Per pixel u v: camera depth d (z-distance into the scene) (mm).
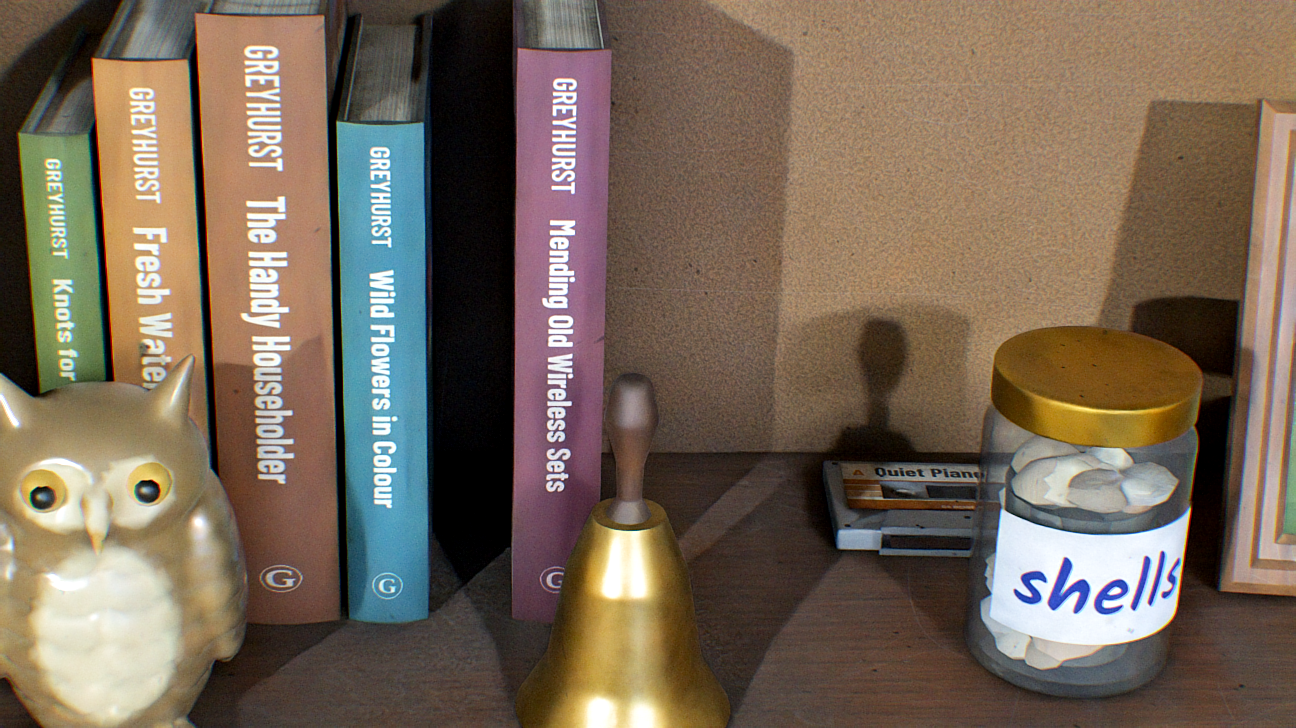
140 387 723
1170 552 779
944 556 883
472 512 904
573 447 802
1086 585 772
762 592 854
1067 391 760
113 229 760
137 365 779
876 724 776
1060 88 904
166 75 739
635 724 749
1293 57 905
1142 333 950
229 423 792
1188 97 909
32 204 755
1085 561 768
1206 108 911
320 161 756
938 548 880
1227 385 962
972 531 878
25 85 877
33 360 924
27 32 869
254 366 782
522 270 776
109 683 722
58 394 712
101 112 744
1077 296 941
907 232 925
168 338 775
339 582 823
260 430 791
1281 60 905
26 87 878
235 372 783
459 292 924
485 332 931
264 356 780
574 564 750
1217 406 966
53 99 788
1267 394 846
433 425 903
